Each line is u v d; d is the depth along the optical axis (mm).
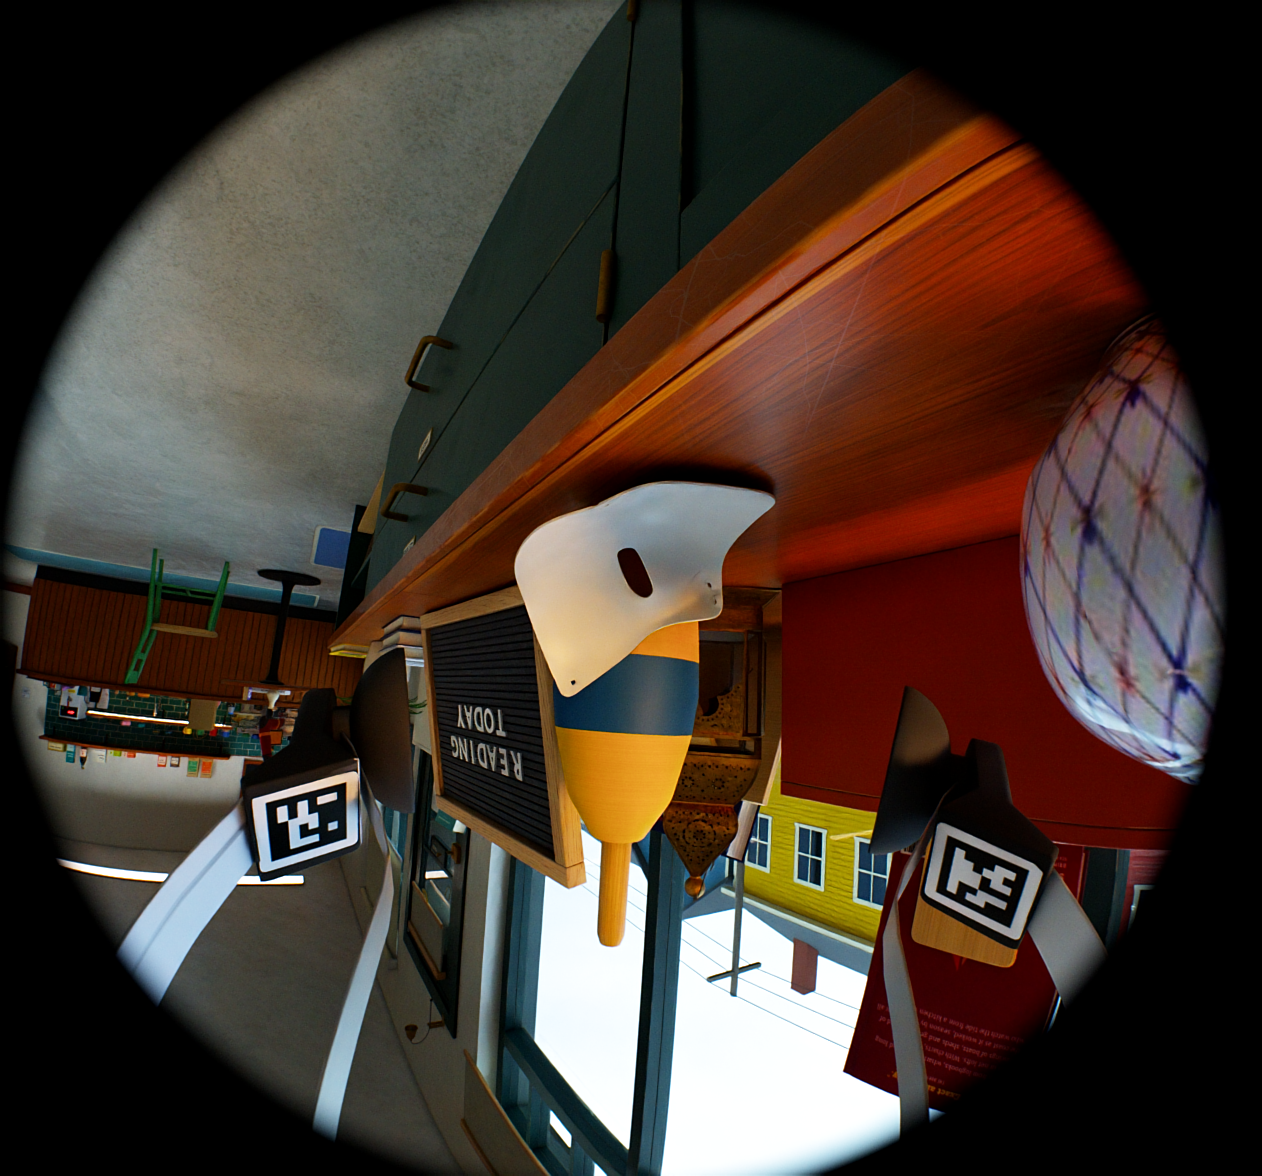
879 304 151
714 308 163
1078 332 147
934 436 221
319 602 4446
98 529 2508
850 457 247
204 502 2029
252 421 1358
